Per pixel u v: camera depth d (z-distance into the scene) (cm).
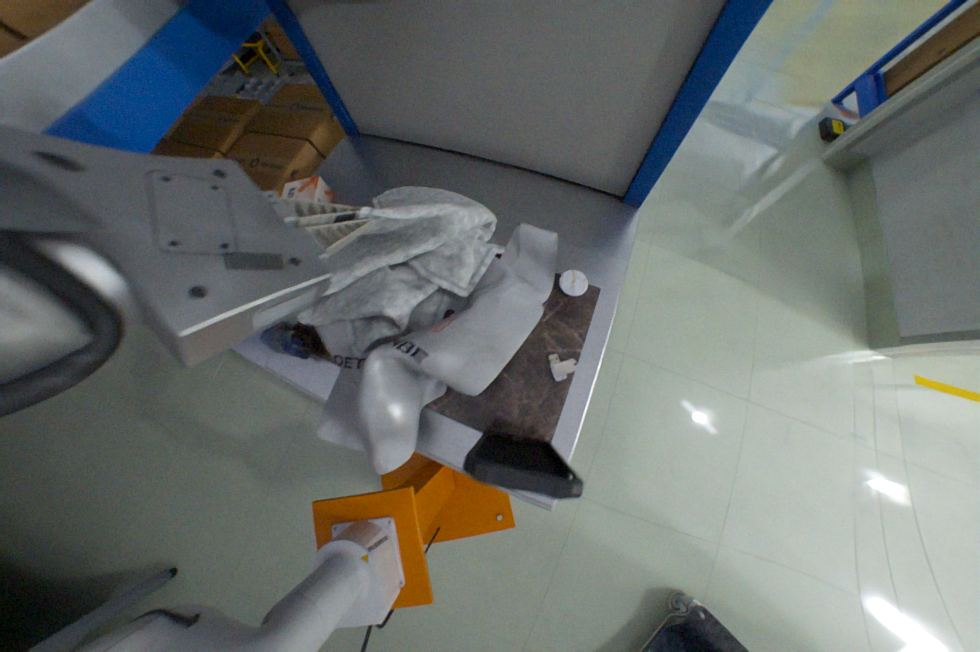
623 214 41.7
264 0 28.5
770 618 72.3
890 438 87.1
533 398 30.2
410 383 24.6
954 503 80.4
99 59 23.9
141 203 8.7
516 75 30.3
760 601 73.9
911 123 108.1
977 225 84.0
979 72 95.8
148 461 94.0
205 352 10.2
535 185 44.0
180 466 93.3
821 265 111.9
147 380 105.3
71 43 22.9
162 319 7.9
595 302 33.4
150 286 7.9
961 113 99.4
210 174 11.4
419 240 27.2
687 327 104.8
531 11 23.1
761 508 83.0
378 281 26.1
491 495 88.2
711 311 106.5
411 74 34.4
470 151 45.5
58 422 100.5
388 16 27.3
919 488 81.8
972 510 79.8
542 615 76.9
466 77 32.6
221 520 87.0
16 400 6.1
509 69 29.8
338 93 41.4
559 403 29.9
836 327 102.1
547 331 32.5
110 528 86.7
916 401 90.9
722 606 74.3
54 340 6.2
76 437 98.1
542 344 32.0
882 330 95.7
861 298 105.9
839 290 107.6
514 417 29.6
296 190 40.2
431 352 20.9
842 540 77.8
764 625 71.8
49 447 97.2
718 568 78.1
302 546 84.6
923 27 123.5
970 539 77.5
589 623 75.4
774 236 117.3
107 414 100.8
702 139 138.3
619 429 94.4
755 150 136.0
